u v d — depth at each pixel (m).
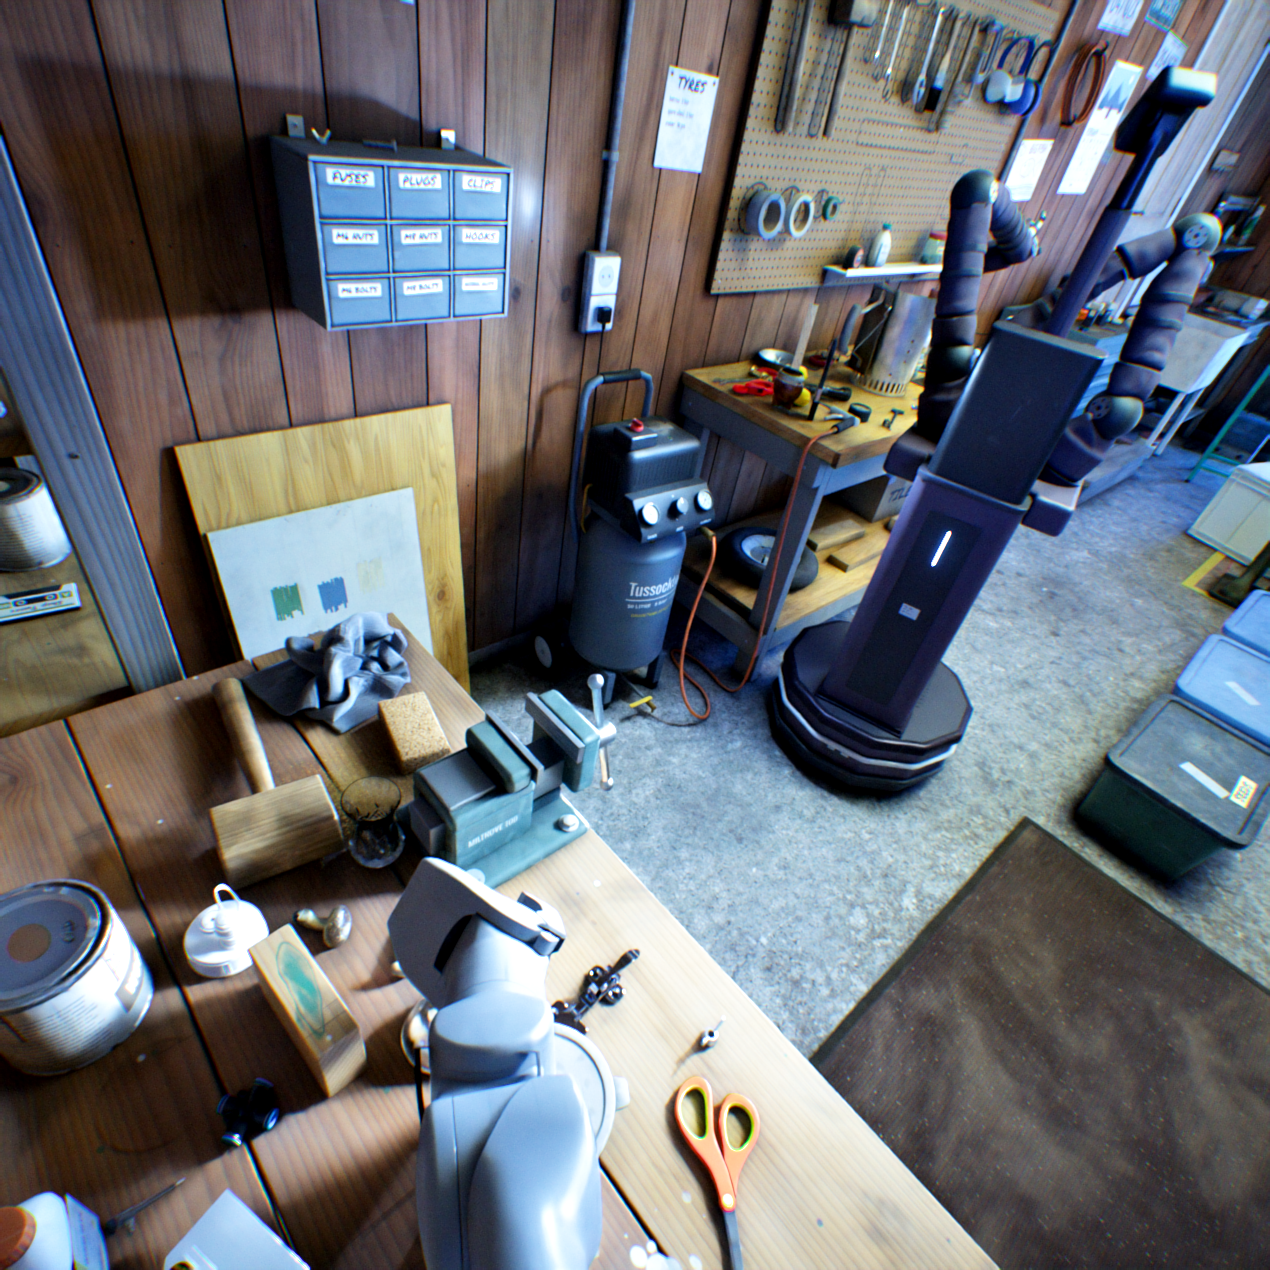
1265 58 3.807
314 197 1.199
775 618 2.413
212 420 1.443
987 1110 1.597
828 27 1.846
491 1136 0.290
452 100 1.398
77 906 0.589
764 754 2.329
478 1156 0.285
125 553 0.852
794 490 2.069
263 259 1.342
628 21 1.515
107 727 0.871
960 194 1.654
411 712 0.929
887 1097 1.584
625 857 1.954
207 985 0.671
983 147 2.580
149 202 1.190
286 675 0.962
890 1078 1.616
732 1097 0.663
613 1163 0.616
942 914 1.968
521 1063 0.353
